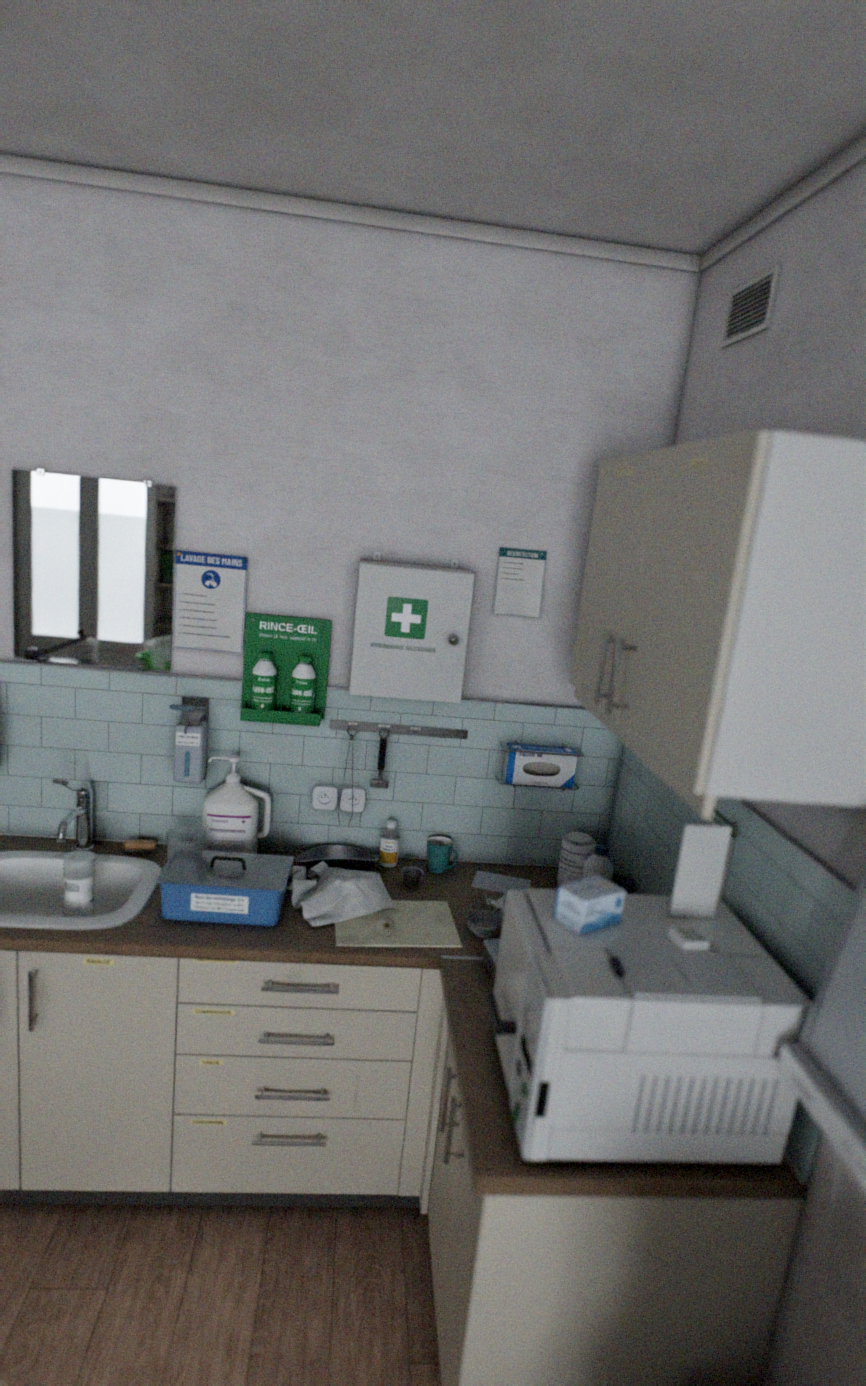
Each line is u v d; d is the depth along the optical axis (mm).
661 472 1676
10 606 2452
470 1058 1768
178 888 2168
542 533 2545
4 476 2368
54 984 2119
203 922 2202
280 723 2501
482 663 2623
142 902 2254
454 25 1389
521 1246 1495
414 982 2212
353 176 2081
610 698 1756
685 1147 1508
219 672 2554
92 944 2061
